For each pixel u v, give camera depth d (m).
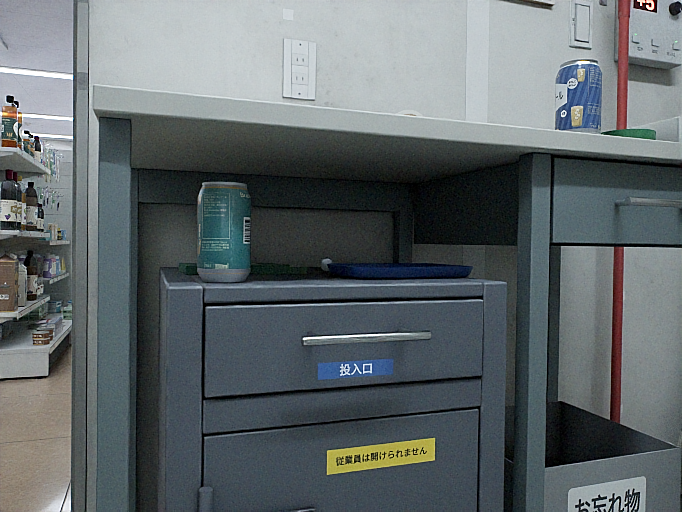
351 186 1.133
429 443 0.719
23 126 9.739
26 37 5.414
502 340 0.752
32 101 7.947
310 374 0.657
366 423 0.689
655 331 1.483
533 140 0.735
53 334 2.959
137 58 1.034
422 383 0.713
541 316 0.775
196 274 0.814
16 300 2.720
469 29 1.271
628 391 1.455
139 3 1.034
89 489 1.022
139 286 1.044
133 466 1.003
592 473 0.896
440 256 1.259
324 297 0.665
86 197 1.008
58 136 10.477
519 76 1.320
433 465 0.722
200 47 1.072
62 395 2.404
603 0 1.395
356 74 1.181
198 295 0.615
